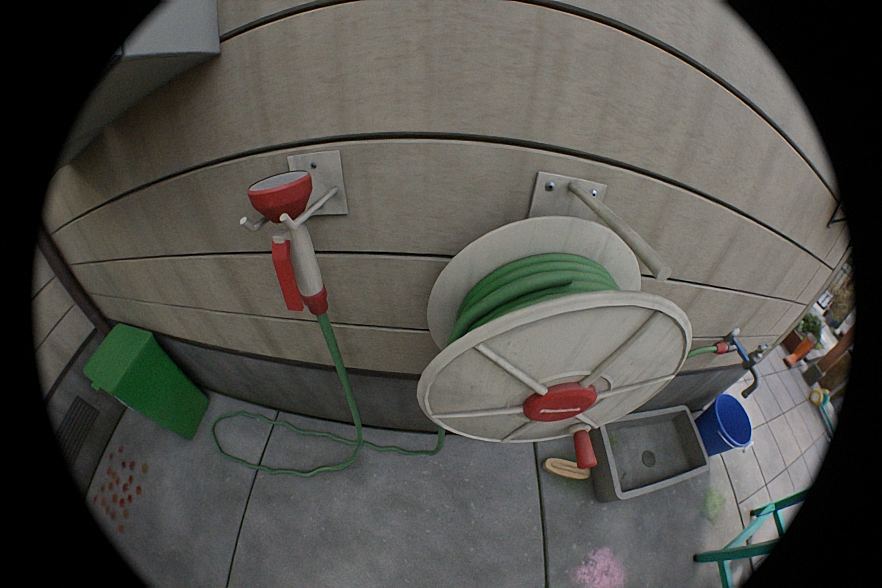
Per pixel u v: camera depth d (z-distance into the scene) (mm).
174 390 585
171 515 403
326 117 214
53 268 270
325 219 299
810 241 208
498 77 186
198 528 414
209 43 120
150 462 504
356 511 588
